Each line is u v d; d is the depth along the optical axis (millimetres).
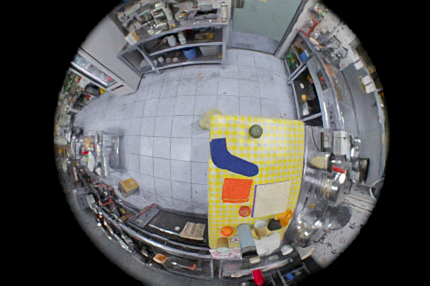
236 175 507
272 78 1535
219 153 509
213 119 531
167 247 484
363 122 399
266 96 1499
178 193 1361
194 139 1437
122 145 1423
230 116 532
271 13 624
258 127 479
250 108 1478
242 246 289
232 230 432
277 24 814
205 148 1426
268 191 493
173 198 1351
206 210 1338
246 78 1527
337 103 548
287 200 485
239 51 1593
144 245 455
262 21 844
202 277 377
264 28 988
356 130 526
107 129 1453
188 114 1469
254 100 1490
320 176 471
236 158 511
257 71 1545
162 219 937
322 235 254
